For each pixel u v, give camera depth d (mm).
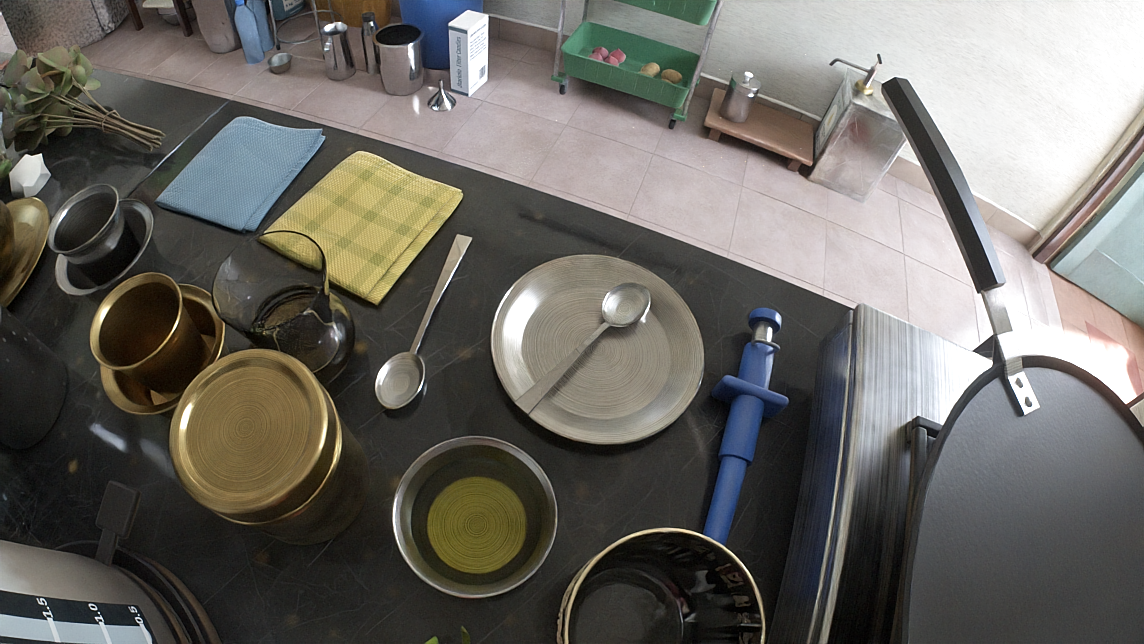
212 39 1793
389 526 283
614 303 375
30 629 112
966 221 223
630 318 369
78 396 294
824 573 218
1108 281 1512
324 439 214
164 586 224
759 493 312
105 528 218
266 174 417
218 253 374
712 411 342
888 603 198
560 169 1590
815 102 1721
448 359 345
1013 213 1641
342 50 1684
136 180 411
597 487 307
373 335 349
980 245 218
